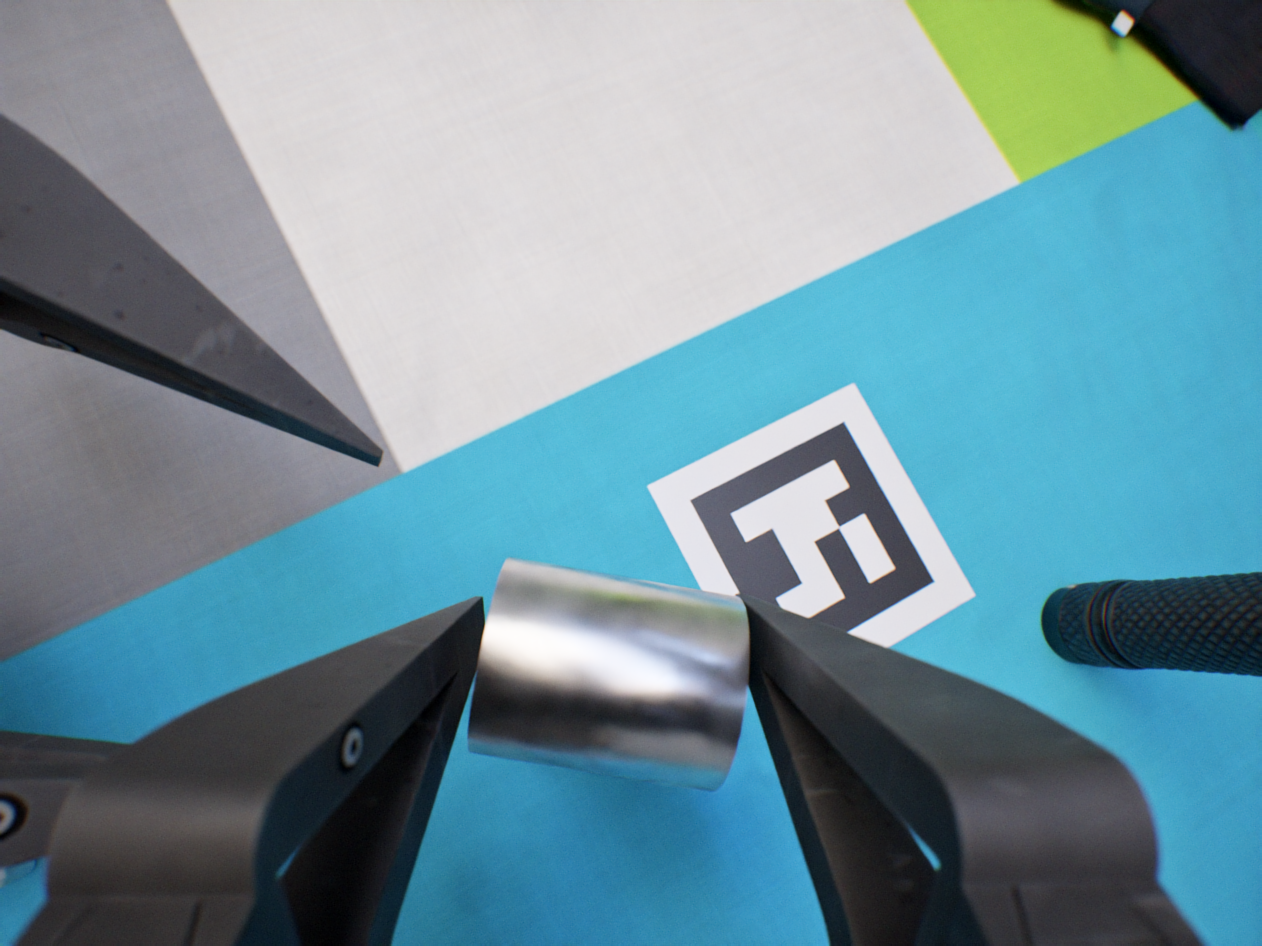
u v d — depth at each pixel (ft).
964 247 0.839
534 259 0.769
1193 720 0.766
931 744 0.248
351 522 0.695
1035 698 0.749
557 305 0.763
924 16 0.894
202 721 0.265
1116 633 0.666
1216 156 0.911
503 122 0.794
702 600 0.423
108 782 0.224
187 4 0.773
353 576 0.686
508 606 0.393
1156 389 0.836
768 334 0.787
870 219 0.830
